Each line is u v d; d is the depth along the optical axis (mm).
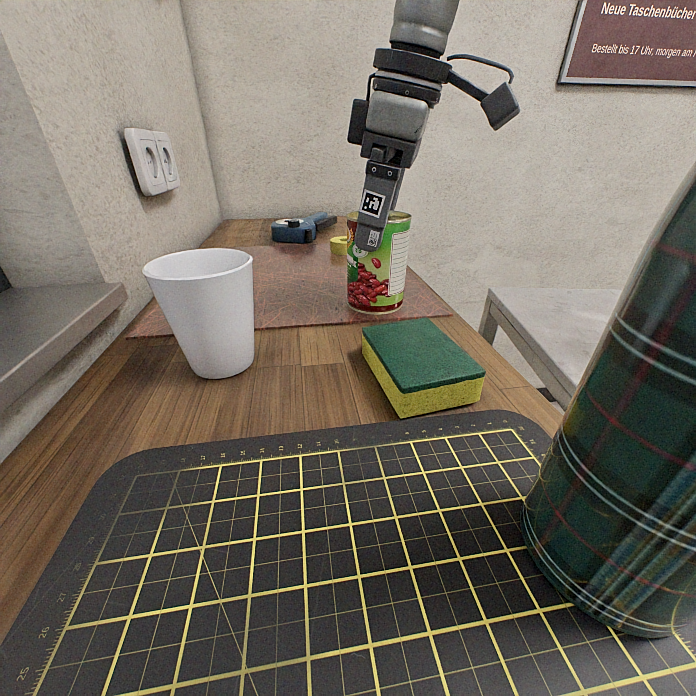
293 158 923
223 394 272
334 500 187
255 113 857
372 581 152
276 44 793
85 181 341
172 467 206
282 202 978
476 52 862
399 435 229
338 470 204
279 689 121
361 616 140
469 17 823
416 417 249
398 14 260
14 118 280
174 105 636
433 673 125
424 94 278
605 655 129
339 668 126
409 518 177
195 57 783
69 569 156
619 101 976
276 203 977
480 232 1124
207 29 761
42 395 263
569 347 432
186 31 758
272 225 711
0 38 255
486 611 142
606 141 1031
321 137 908
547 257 1215
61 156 308
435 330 300
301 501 186
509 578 153
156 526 174
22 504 188
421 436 228
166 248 539
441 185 1023
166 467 206
